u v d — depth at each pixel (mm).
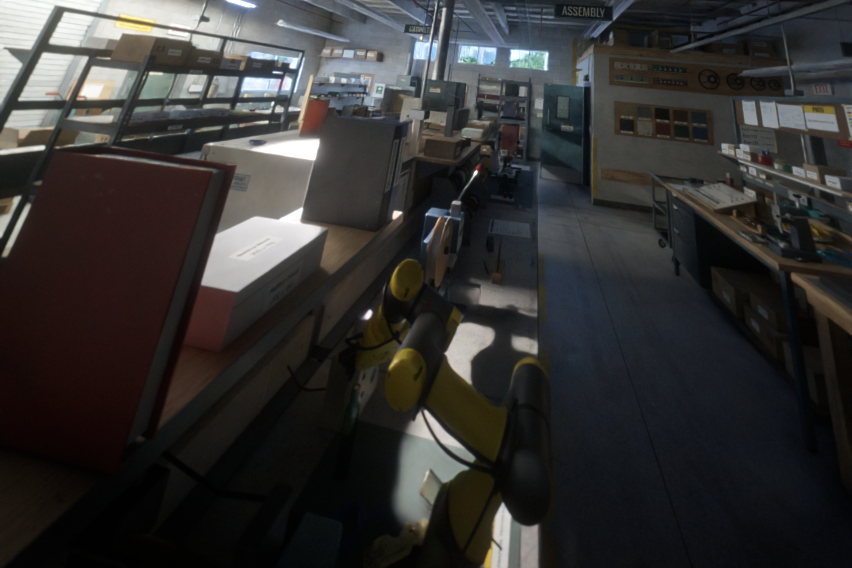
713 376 2089
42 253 391
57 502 299
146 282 370
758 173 3201
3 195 2114
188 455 630
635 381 1994
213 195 417
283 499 381
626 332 2409
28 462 325
